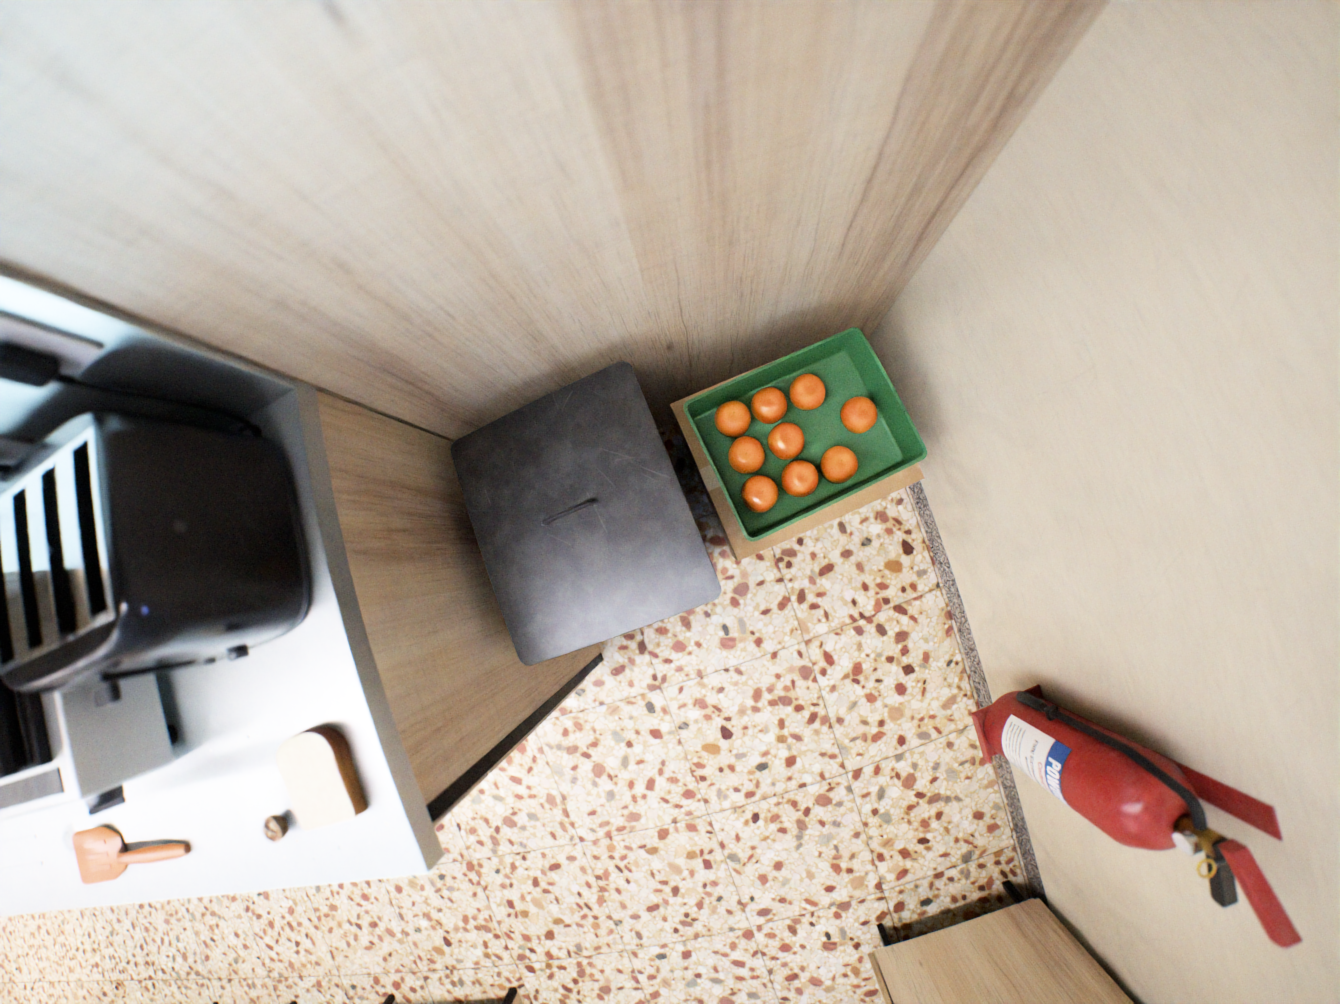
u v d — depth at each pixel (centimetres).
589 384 72.5
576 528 71.1
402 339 52.0
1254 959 44.3
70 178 20.9
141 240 26.4
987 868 110.0
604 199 42.3
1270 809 39.5
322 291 39.2
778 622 125.5
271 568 41.5
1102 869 73.8
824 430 88.1
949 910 110.5
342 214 32.4
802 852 118.8
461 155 31.8
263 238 31.1
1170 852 55.9
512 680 78.2
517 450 73.5
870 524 123.6
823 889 116.9
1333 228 24.1
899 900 113.1
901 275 80.0
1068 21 32.4
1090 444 54.7
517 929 129.3
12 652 31.6
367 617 50.1
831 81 34.7
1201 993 53.8
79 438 30.3
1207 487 40.0
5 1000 169.7
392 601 55.6
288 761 43.1
